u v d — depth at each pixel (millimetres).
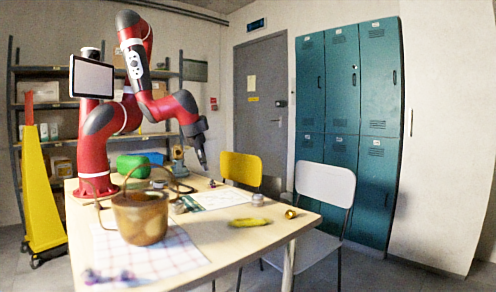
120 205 501
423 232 1298
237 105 3402
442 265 1184
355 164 1664
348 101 1662
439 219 1218
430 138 1251
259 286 1372
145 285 400
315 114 1896
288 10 2541
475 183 1044
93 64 836
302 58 1929
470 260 1044
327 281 1377
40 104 1680
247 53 3146
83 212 719
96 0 2193
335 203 1127
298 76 1984
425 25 1172
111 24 2362
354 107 1630
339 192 1104
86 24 2177
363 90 1561
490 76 927
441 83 1160
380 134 1499
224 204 849
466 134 1076
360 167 1634
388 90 1422
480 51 948
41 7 1819
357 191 1662
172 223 686
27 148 1341
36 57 1891
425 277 1246
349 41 1588
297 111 2032
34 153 1386
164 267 463
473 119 1036
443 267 1177
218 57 3405
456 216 1133
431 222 1258
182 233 625
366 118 1568
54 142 1799
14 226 1814
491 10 845
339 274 1089
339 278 1093
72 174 2021
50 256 1421
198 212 775
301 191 1320
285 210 800
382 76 1441
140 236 514
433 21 1127
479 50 951
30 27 1790
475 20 931
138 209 500
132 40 801
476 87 1000
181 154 1237
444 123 1175
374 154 1542
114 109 854
